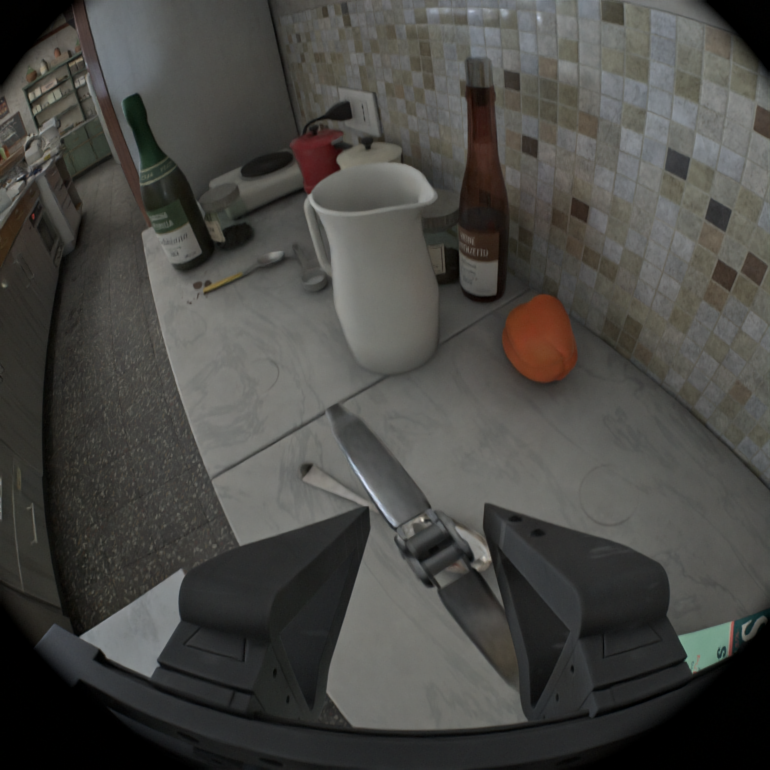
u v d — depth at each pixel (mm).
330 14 543
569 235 429
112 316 2173
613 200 349
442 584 303
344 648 272
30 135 2539
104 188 4201
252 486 385
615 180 334
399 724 220
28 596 771
